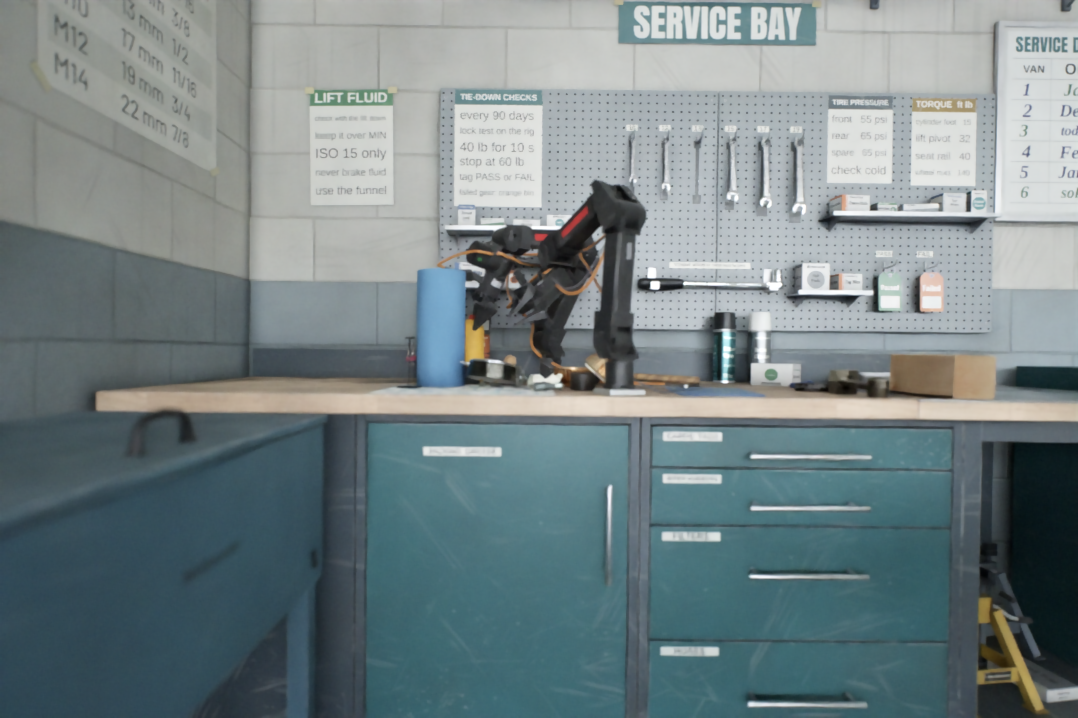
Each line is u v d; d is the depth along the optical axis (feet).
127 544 1.807
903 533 4.046
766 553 4.045
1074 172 6.068
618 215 3.960
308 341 6.124
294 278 6.116
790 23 6.084
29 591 1.455
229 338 5.729
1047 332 6.142
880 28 6.100
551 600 4.046
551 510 4.038
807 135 6.026
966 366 3.957
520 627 4.047
